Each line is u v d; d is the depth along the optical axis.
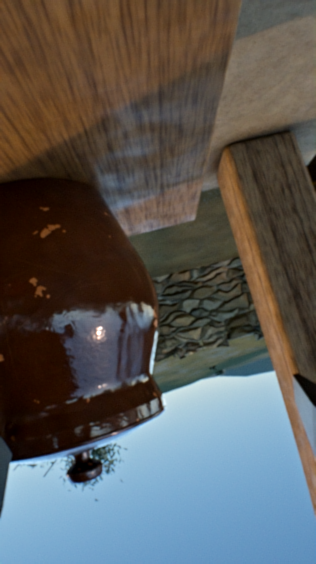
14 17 0.153
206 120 0.266
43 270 0.246
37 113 0.216
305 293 0.619
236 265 5.312
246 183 0.652
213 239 4.038
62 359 0.241
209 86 0.231
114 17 0.167
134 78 0.209
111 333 0.254
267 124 0.642
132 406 0.259
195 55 0.203
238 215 0.679
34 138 0.238
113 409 0.251
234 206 0.690
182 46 0.194
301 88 0.563
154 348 0.300
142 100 0.228
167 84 0.220
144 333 0.278
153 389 0.286
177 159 0.310
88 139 0.253
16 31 0.161
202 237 3.849
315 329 0.609
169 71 0.210
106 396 0.254
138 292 0.276
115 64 0.195
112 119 0.239
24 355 0.237
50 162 0.268
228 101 0.551
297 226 0.638
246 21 0.411
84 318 0.245
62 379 0.243
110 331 0.254
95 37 0.175
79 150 0.263
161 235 3.432
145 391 0.276
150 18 0.172
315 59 0.503
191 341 5.113
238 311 5.194
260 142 0.665
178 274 5.283
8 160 0.254
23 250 0.251
